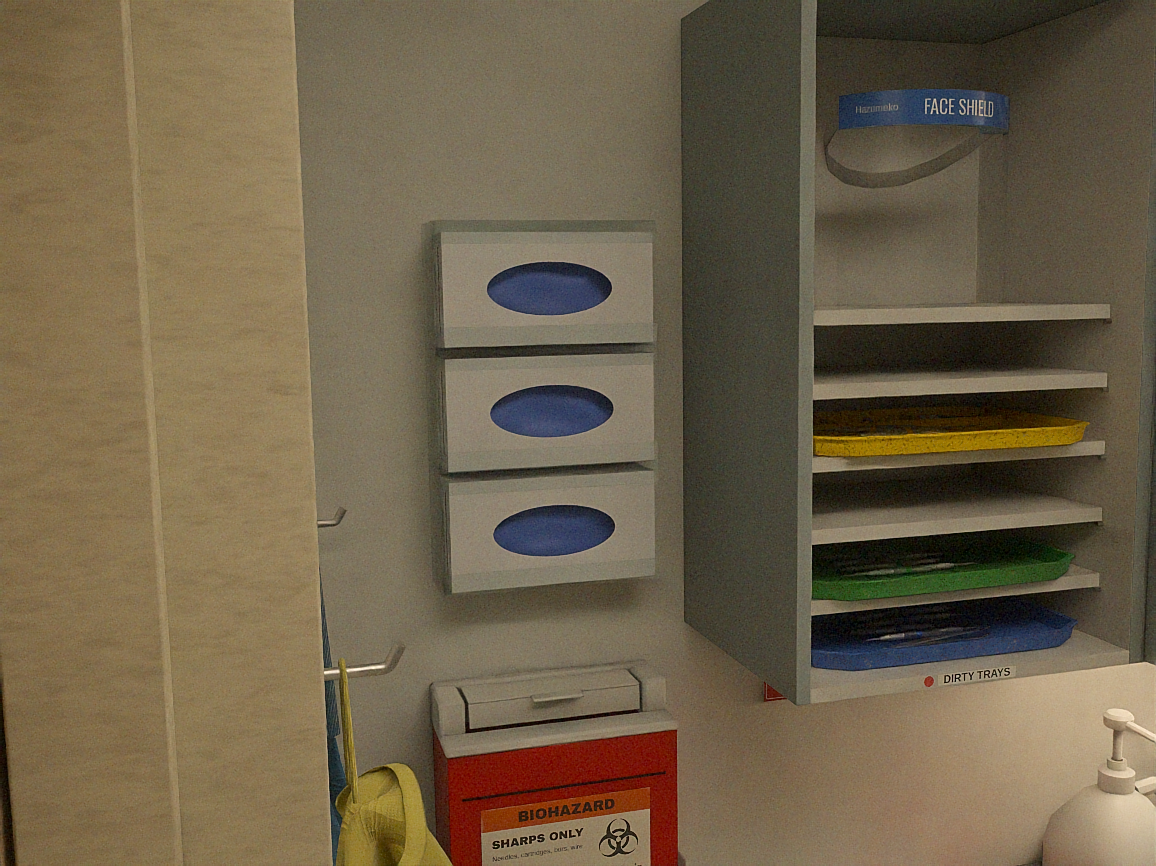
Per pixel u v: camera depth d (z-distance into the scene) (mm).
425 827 692
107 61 331
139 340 342
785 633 1171
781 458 1160
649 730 1326
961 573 1224
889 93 1190
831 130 1250
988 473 1494
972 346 1510
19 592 341
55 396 337
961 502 1334
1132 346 1237
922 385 1211
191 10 350
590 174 1361
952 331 1499
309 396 374
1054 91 1337
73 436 340
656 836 1346
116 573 348
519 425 1314
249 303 365
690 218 1368
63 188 332
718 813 1506
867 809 1570
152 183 353
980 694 1600
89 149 332
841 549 1378
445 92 1303
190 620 371
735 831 1517
